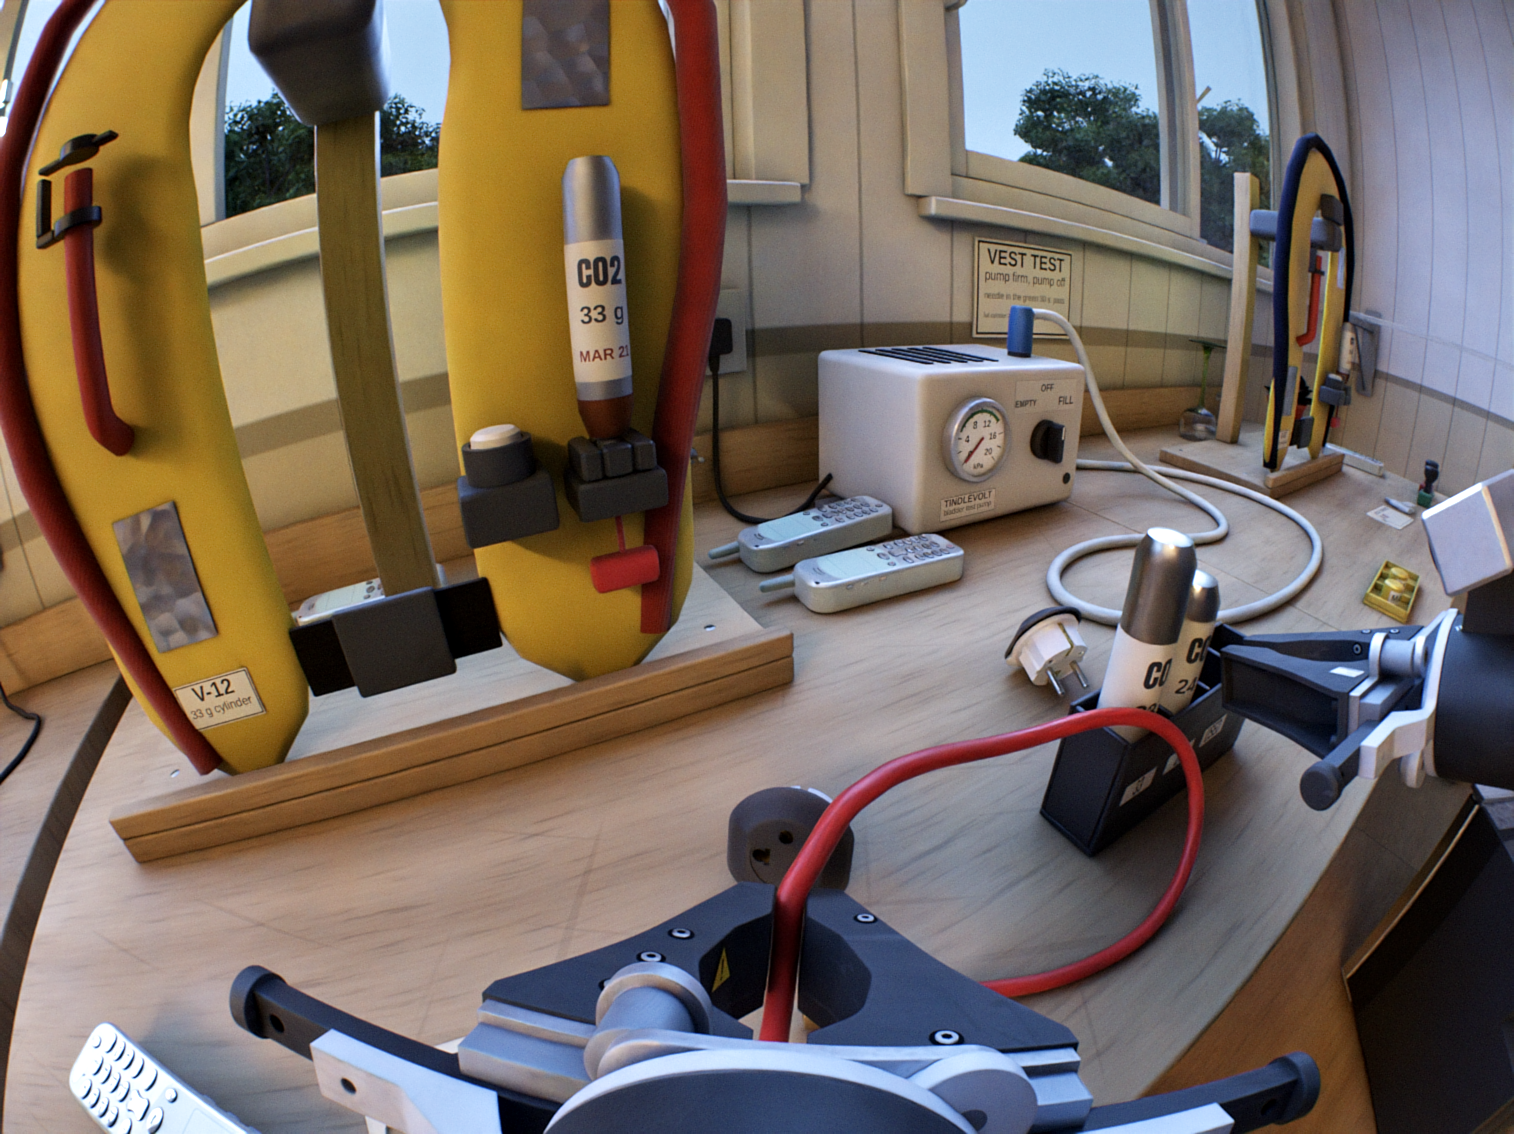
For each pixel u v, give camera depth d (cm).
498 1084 6.7
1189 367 103.9
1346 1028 71.0
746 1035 8.2
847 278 65.7
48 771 25.4
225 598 23.6
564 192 22.7
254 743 26.5
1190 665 23.6
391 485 36.6
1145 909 22.3
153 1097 9.9
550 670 34.4
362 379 33.1
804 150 56.1
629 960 10.3
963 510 56.0
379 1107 6.0
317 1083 14.9
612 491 27.9
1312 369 139.4
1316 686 16.4
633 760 32.5
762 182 54.3
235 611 24.1
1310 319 60.4
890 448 54.3
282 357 42.5
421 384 50.2
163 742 28.3
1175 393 101.0
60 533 16.7
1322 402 76.2
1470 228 91.1
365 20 15.2
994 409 52.0
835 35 52.2
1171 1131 5.7
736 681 36.4
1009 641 41.6
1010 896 24.0
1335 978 81.8
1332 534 58.2
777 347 65.4
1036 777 30.2
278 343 41.9
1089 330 86.6
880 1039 8.2
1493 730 10.4
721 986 11.8
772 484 69.6
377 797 28.2
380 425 34.8
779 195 55.6
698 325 29.5
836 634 43.1
